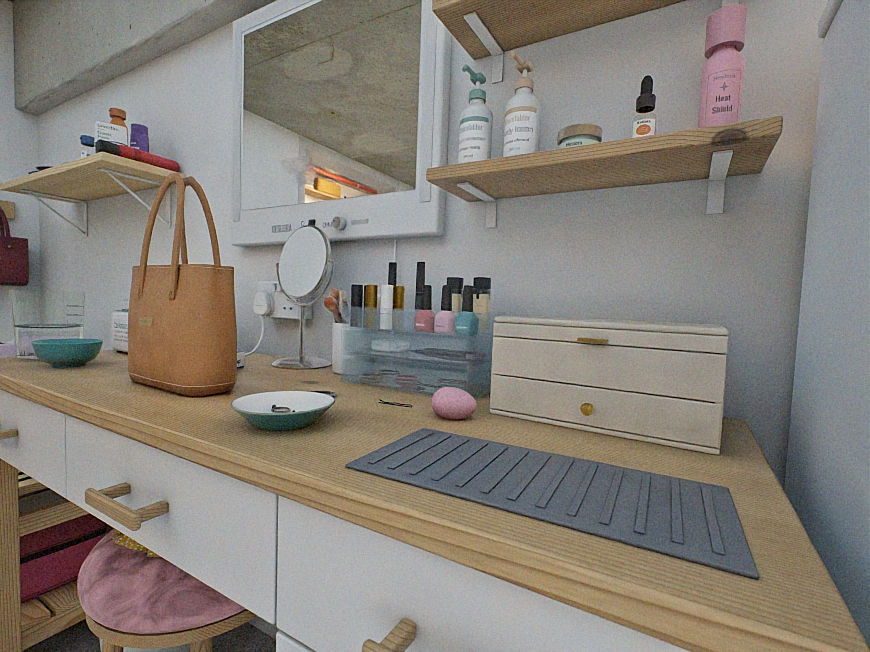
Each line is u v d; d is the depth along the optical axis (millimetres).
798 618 198
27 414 663
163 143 1311
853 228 354
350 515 315
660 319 643
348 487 320
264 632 1139
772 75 568
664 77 631
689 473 373
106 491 484
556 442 445
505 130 665
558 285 719
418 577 301
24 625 964
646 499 308
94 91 1525
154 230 1352
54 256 1742
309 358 888
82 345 764
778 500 325
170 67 1279
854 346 334
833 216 407
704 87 533
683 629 208
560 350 503
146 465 485
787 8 558
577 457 402
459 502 302
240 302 1146
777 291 572
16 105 1715
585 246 695
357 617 331
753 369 588
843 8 422
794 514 303
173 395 588
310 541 355
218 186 1179
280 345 1072
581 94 691
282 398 518
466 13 656
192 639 628
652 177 609
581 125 592
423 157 803
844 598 319
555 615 252
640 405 458
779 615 200
